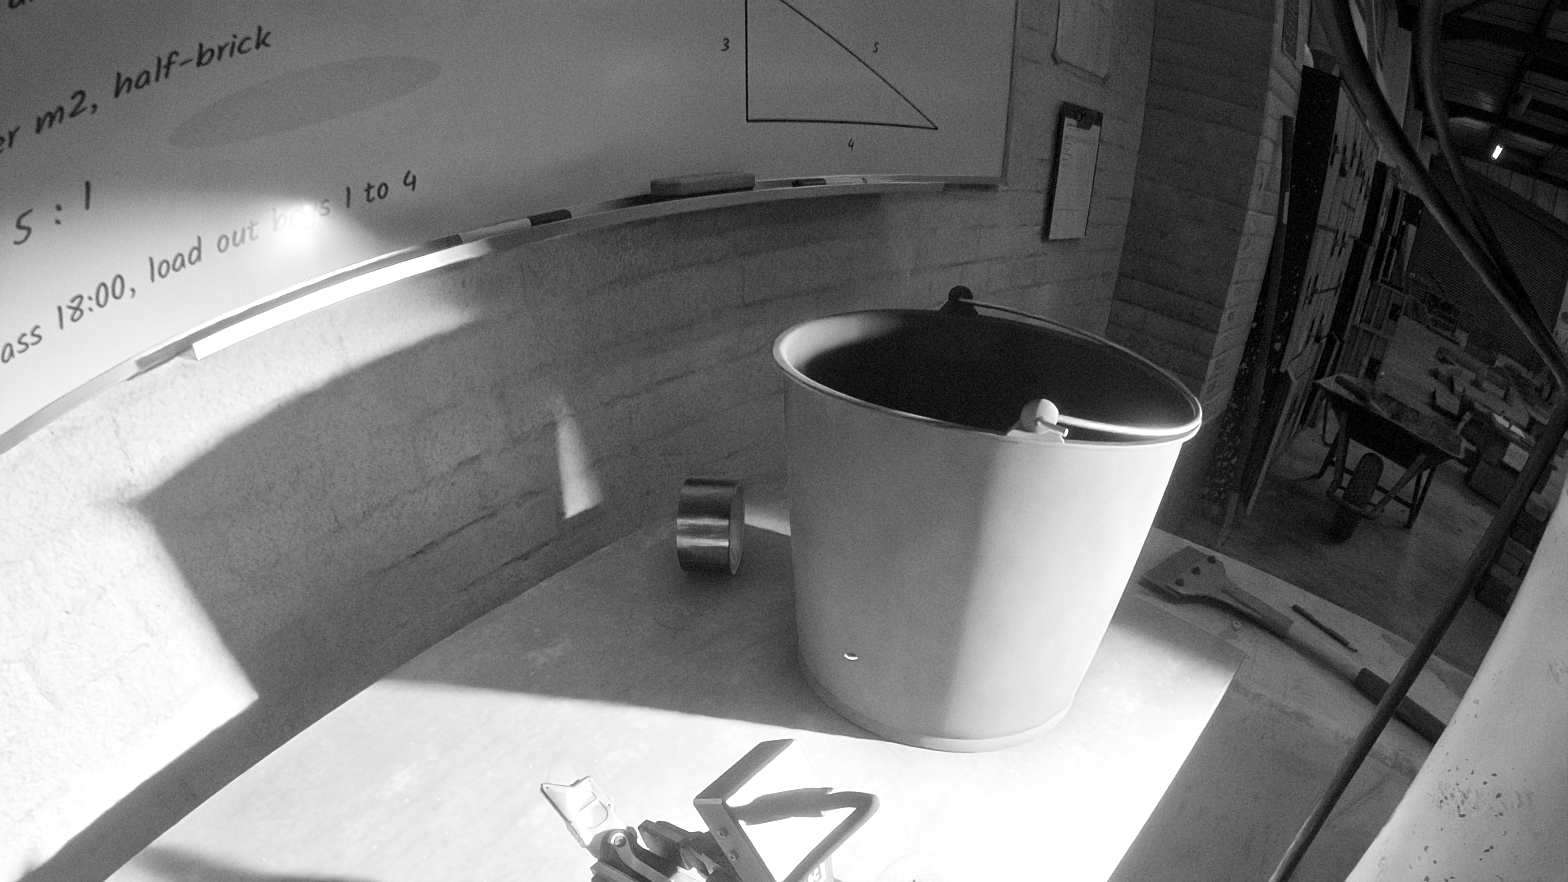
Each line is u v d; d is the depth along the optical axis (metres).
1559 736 0.142
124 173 0.309
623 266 0.749
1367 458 2.132
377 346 0.610
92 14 0.160
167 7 0.205
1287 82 1.027
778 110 0.709
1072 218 1.315
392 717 0.634
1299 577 2.207
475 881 0.530
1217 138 1.187
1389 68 3.219
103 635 0.559
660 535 0.804
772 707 0.632
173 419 0.502
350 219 0.493
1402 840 0.213
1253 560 2.248
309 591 0.716
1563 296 7.997
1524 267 8.362
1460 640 2.077
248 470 0.589
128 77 0.239
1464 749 0.181
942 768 0.591
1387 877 0.220
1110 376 0.514
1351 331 3.223
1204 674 0.672
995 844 0.547
